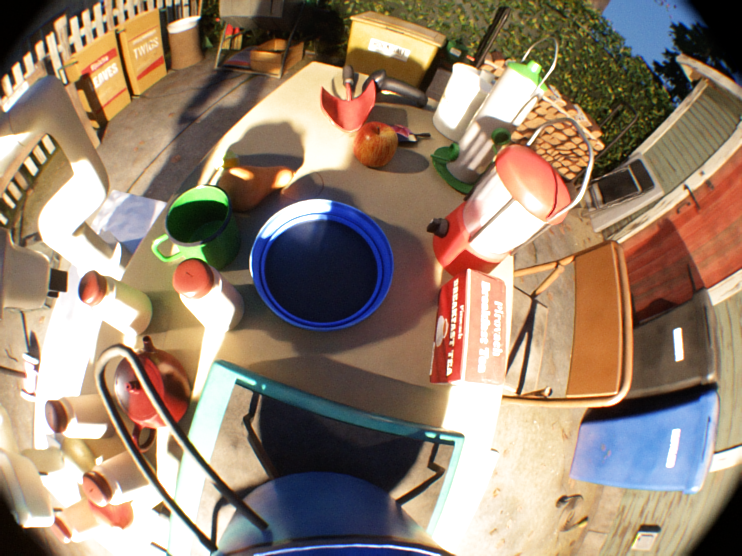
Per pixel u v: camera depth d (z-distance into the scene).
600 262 0.501
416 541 0.077
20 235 0.663
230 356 0.284
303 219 0.366
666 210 1.125
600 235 1.912
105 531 0.105
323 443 0.207
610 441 0.811
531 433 1.043
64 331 0.343
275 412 0.208
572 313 1.408
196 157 1.210
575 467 0.943
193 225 0.315
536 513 0.855
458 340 0.285
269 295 0.311
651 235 1.296
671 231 1.072
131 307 0.227
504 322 0.297
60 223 0.215
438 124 0.535
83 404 0.155
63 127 0.135
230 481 0.171
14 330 0.495
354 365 0.316
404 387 0.318
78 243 0.273
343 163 0.437
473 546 0.751
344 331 0.329
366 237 0.376
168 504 0.068
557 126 1.524
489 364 0.272
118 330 0.250
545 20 1.061
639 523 0.408
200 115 1.345
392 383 0.317
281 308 0.310
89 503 0.094
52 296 0.129
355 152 0.424
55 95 0.092
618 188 1.597
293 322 0.285
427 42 1.313
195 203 0.290
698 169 0.707
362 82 0.575
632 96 1.176
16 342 0.484
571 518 0.836
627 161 1.603
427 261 0.397
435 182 0.471
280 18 1.199
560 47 1.215
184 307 0.290
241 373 0.217
